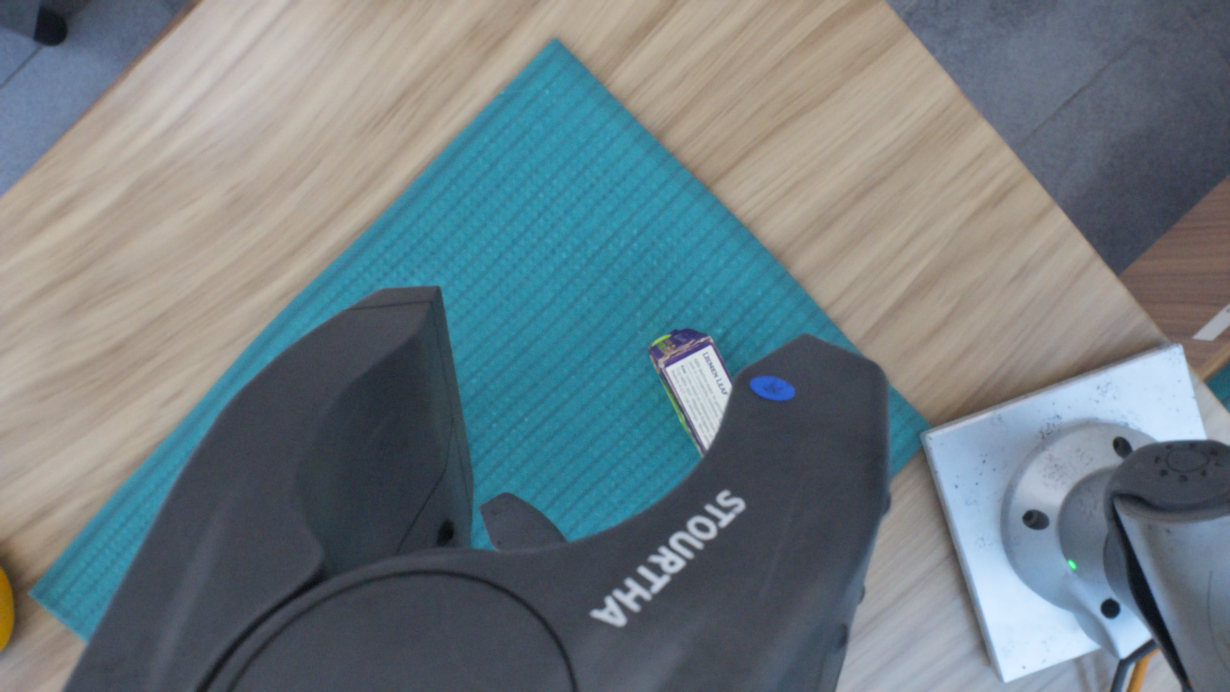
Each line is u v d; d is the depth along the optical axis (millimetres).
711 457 111
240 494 106
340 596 93
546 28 430
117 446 441
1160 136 1198
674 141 437
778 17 433
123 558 443
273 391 125
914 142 441
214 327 437
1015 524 434
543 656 87
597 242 438
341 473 126
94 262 432
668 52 433
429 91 430
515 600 92
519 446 446
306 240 435
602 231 438
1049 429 442
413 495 153
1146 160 1201
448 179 431
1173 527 321
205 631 90
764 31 433
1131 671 470
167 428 441
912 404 453
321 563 98
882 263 446
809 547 98
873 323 448
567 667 85
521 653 87
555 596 93
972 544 446
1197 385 457
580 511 450
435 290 162
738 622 89
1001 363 452
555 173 434
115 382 438
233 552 98
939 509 458
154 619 91
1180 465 337
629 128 432
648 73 433
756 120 437
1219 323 885
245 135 429
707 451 112
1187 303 962
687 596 92
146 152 428
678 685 84
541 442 446
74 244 431
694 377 373
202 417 437
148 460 438
